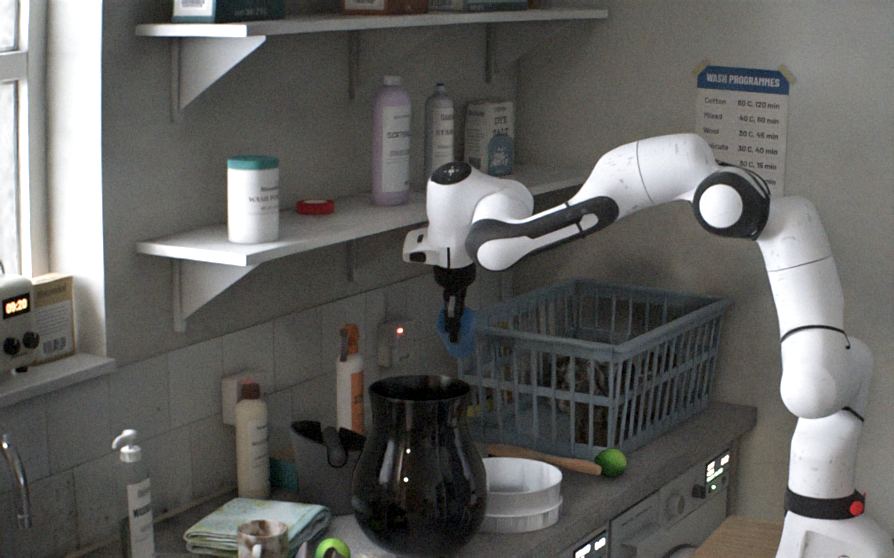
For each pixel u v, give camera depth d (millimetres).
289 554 2543
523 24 3425
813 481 2640
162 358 2636
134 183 2514
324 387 3093
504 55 3461
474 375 3231
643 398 3167
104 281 2485
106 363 2484
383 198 2952
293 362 2987
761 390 3533
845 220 3364
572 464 2973
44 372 2403
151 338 2614
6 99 2407
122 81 2444
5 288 2314
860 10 3245
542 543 2681
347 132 3046
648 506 3186
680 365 3316
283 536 2392
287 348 2964
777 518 3587
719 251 3500
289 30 2451
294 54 2851
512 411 3379
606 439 3188
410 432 2466
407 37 2952
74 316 2529
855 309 3400
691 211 3506
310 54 2895
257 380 2833
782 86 3352
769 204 2552
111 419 2537
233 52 2492
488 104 3327
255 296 2863
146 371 2603
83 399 2467
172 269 2635
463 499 2493
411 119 3244
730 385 3562
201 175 2669
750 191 2531
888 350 3390
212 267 2605
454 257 2734
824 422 2669
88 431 2488
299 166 2923
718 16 3377
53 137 2467
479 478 2529
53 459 2419
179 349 2675
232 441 2848
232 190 2530
